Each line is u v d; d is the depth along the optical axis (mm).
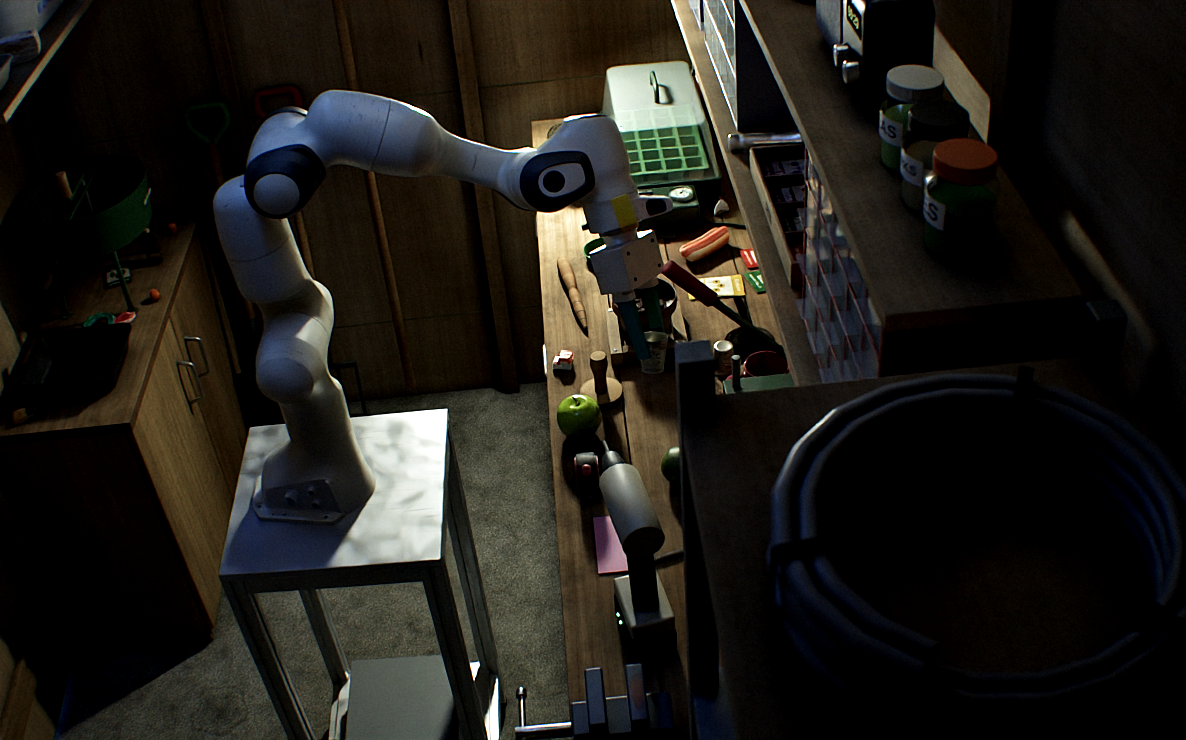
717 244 2680
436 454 2272
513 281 3605
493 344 3739
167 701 2961
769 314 2515
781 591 855
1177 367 1028
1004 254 1191
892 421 940
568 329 2525
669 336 2483
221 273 3508
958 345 1311
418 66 3165
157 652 3089
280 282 1885
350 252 3501
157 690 2990
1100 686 733
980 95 1480
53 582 2984
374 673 2693
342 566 2069
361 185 3371
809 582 807
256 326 3452
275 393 1917
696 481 1008
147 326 2930
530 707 2900
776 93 2165
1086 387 1059
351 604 3189
